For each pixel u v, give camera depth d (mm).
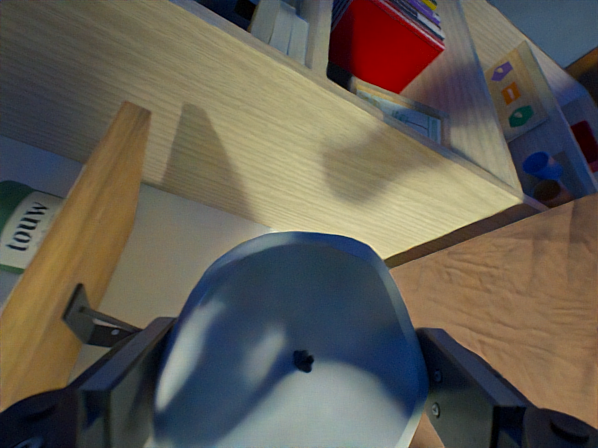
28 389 177
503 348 345
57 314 181
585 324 290
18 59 303
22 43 288
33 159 419
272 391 78
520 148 810
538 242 348
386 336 87
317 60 321
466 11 862
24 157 415
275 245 86
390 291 87
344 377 82
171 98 325
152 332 81
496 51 948
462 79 600
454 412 71
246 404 74
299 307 85
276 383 79
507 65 921
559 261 324
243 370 77
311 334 84
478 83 560
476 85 563
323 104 312
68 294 190
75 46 285
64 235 185
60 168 431
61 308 185
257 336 82
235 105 325
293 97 308
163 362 74
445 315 421
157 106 337
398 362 82
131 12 253
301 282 86
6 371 151
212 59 282
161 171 442
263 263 85
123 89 322
